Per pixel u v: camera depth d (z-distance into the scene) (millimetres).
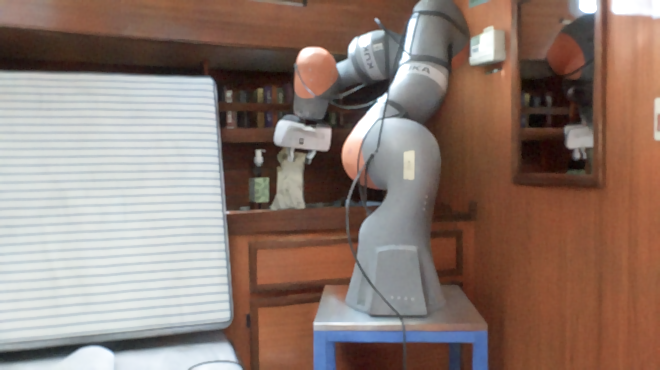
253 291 1680
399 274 1279
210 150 1570
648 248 1253
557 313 1538
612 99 1337
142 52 1995
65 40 1779
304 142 1778
